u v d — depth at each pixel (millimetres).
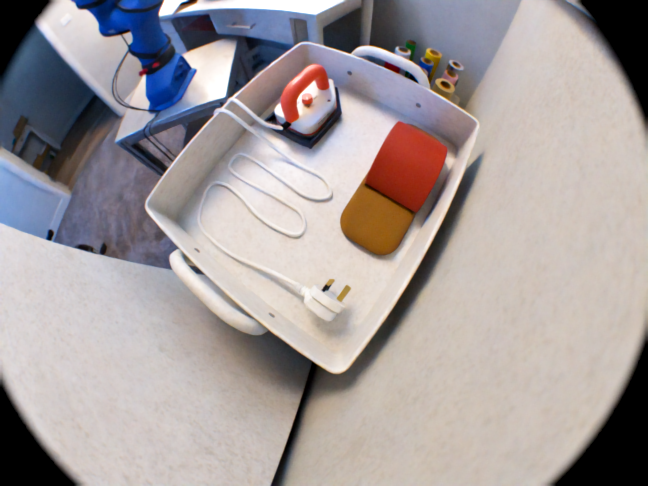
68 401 57
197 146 319
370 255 326
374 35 829
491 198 198
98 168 1308
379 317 236
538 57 143
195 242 342
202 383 219
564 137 87
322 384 371
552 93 108
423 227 312
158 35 384
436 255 287
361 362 282
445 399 93
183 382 197
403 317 260
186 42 822
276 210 353
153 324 252
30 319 71
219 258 342
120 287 253
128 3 215
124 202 1179
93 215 1194
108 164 1296
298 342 242
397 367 180
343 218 328
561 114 92
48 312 100
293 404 299
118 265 294
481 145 329
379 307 268
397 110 383
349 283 319
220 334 378
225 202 364
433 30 624
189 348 269
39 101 924
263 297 323
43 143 1310
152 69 452
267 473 132
